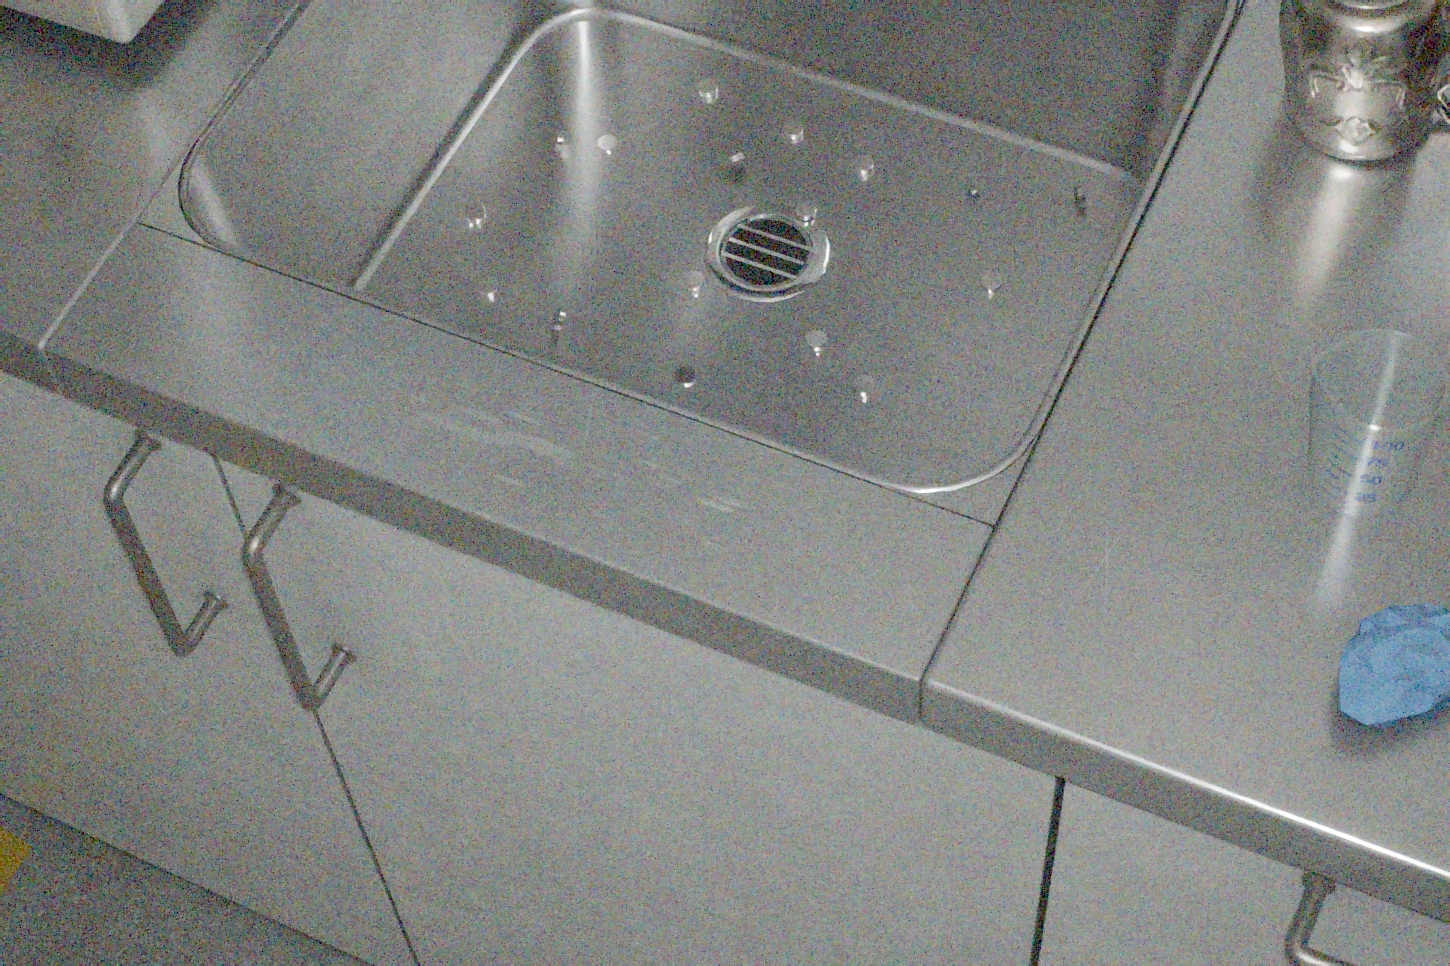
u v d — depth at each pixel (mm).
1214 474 1111
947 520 1105
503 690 1329
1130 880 1183
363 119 1389
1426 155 1206
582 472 1129
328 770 1553
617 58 1523
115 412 1204
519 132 1494
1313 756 1032
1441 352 1141
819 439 1362
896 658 1068
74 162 1248
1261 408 1129
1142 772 1039
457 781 1468
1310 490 1103
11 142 1259
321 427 1150
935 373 1382
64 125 1263
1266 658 1058
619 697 1271
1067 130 1451
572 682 1281
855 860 1305
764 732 1229
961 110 1478
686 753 1290
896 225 1440
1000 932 1299
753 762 1262
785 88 1502
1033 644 1068
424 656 1340
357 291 1193
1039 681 1058
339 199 1392
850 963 1426
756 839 1340
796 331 1402
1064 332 1393
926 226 1439
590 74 1517
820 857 1322
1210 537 1093
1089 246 1425
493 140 1492
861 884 1327
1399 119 1179
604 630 1216
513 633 1265
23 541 1474
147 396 1173
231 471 1260
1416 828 1011
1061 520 1102
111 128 1260
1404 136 1193
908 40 1453
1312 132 1205
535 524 1115
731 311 1412
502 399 1153
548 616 1231
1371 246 1176
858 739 1189
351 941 1832
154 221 1224
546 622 1237
